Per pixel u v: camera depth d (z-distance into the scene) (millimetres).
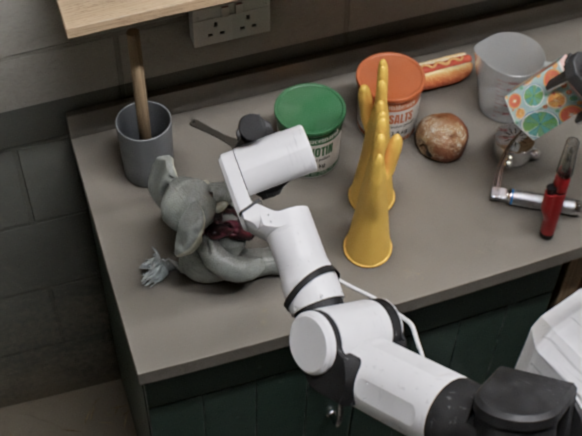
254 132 1399
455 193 1889
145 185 1964
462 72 2057
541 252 1775
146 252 1868
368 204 1684
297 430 2046
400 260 1799
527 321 1986
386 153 1709
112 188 1980
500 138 1914
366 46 2096
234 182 1395
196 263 1758
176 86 2067
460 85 2079
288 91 1937
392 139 1688
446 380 1143
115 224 1919
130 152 1909
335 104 1902
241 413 1944
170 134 1910
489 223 1833
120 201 1956
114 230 1909
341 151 1988
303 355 1275
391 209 1879
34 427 2645
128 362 2112
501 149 1902
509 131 1923
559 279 1929
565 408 1050
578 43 2131
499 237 1809
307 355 1269
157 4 1622
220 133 2048
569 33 2155
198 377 1819
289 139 1400
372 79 1939
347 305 1297
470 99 2049
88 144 2064
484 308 1905
